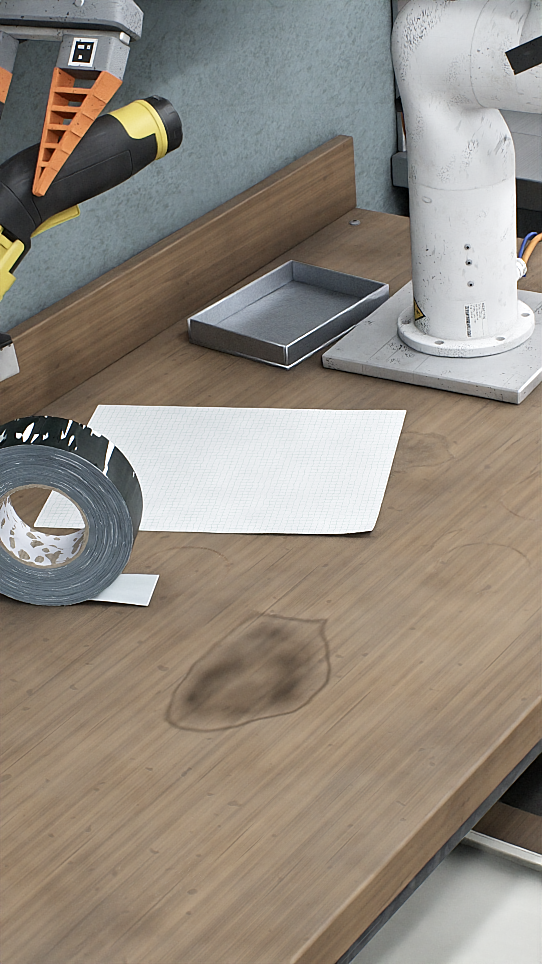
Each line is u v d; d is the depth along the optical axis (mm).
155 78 1980
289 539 1690
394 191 2387
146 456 1827
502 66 1777
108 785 1425
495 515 1700
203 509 1740
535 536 1667
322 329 1979
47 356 1909
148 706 1502
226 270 2112
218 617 1597
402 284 2104
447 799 1390
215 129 2077
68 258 1934
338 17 2212
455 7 1802
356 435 1831
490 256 1892
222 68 2064
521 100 1790
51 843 1376
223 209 2096
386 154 2354
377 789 1401
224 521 1721
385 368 1916
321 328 1978
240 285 2130
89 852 1365
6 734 1485
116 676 1538
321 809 1387
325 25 2196
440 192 1863
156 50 1972
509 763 1458
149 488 1777
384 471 1772
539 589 1600
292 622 1584
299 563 1657
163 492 1770
